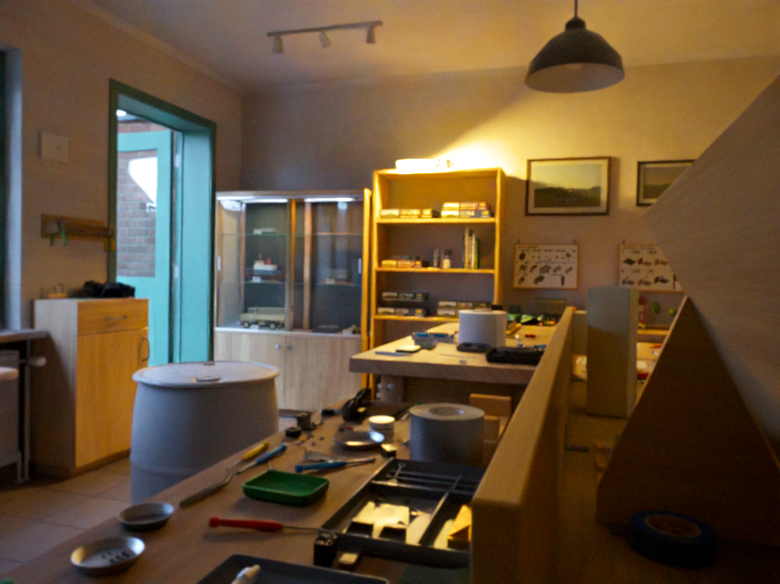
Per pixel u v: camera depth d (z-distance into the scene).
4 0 2.936
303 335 4.404
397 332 4.630
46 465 3.131
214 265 4.652
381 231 4.471
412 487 0.874
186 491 0.888
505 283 4.382
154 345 4.704
